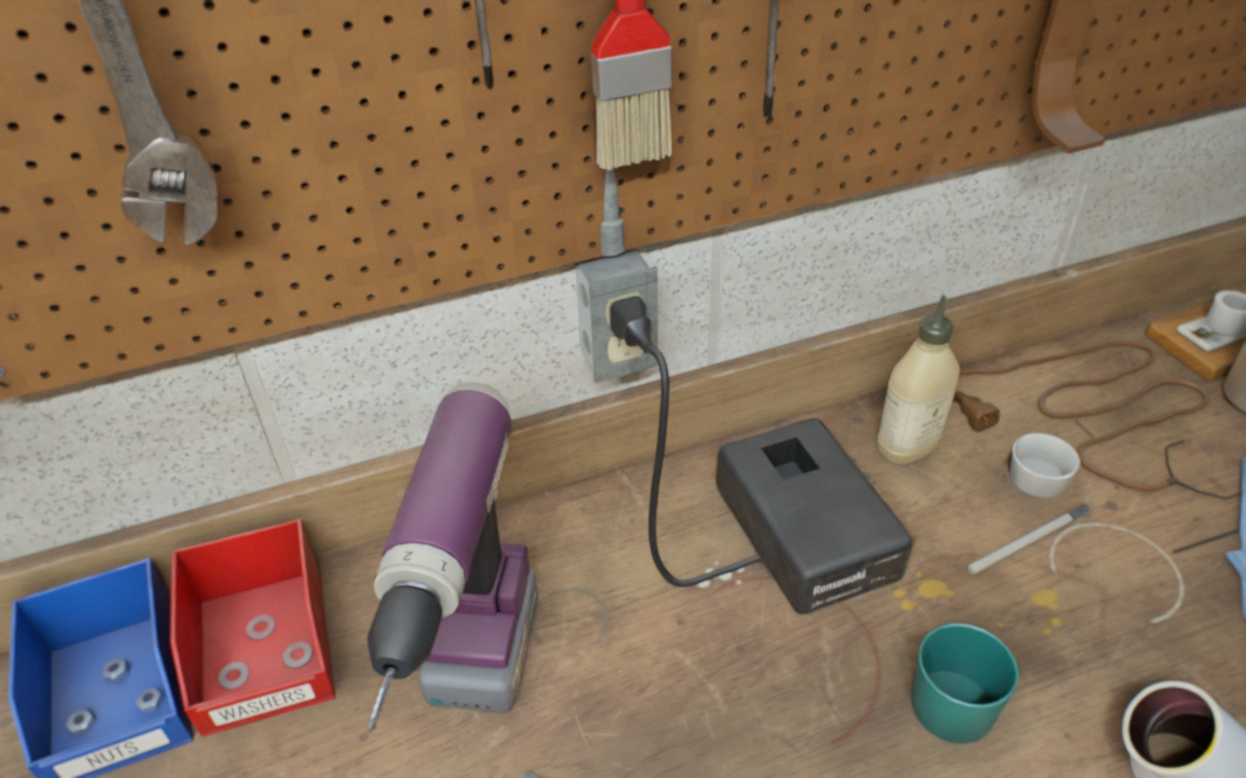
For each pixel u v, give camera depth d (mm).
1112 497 935
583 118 718
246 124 659
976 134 867
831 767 746
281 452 845
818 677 803
